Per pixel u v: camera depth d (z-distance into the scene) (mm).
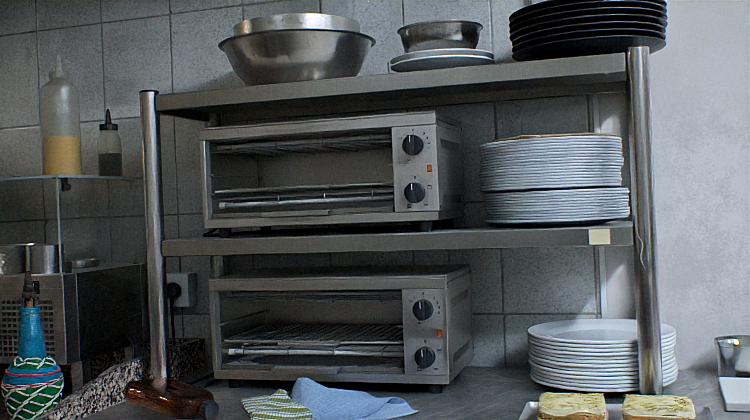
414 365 1590
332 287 1637
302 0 1966
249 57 1672
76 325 1769
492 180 1572
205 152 1716
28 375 1582
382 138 1662
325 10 1949
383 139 1725
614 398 1499
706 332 1712
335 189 1889
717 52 1698
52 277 1740
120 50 2115
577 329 1704
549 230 1495
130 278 1968
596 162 1516
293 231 1972
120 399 1690
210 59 2040
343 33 1662
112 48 2122
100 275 1857
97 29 2134
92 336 1820
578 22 1495
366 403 1461
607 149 1531
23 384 1577
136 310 1987
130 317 1962
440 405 1504
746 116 1684
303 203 1710
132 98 2106
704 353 1714
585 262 1782
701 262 1713
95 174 2142
